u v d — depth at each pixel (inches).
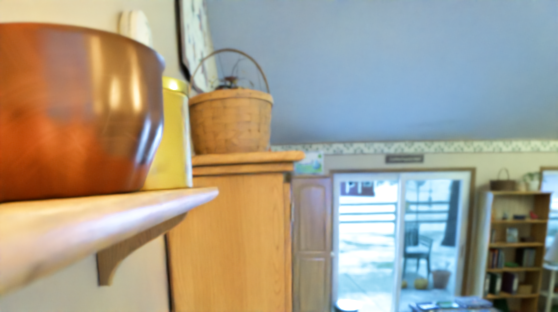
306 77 130.54
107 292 25.16
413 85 133.69
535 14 95.62
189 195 12.78
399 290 199.03
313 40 110.99
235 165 38.43
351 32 107.01
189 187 19.43
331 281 199.48
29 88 7.65
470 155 179.15
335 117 159.46
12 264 3.14
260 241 40.77
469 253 189.82
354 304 190.18
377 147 182.35
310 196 172.76
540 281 178.52
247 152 40.66
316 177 187.51
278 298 42.08
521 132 167.99
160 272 40.14
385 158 182.75
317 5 96.76
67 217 4.17
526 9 94.09
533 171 171.61
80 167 8.94
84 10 21.57
